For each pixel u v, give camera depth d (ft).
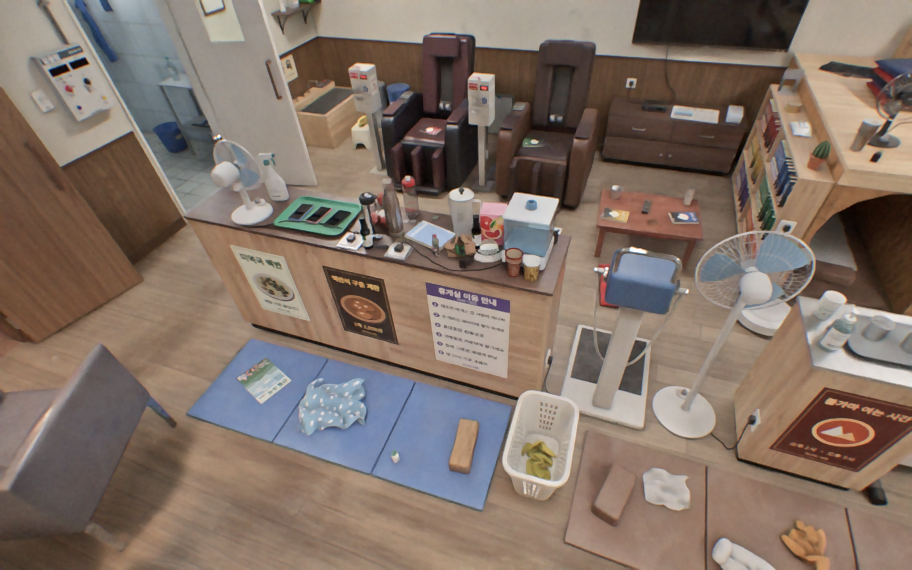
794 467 7.057
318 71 17.083
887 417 5.774
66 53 9.421
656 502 6.948
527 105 13.121
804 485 7.201
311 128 16.004
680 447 7.735
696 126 13.093
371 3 15.192
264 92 12.465
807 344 5.881
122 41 15.249
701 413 8.068
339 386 8.677
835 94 10.184
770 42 12.055
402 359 8.798
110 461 6.713
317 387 8.815
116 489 7.592
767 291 5.627
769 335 9.304
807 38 11.982
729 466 7.467
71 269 10.020
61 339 10.105
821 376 5.693
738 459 7.500
